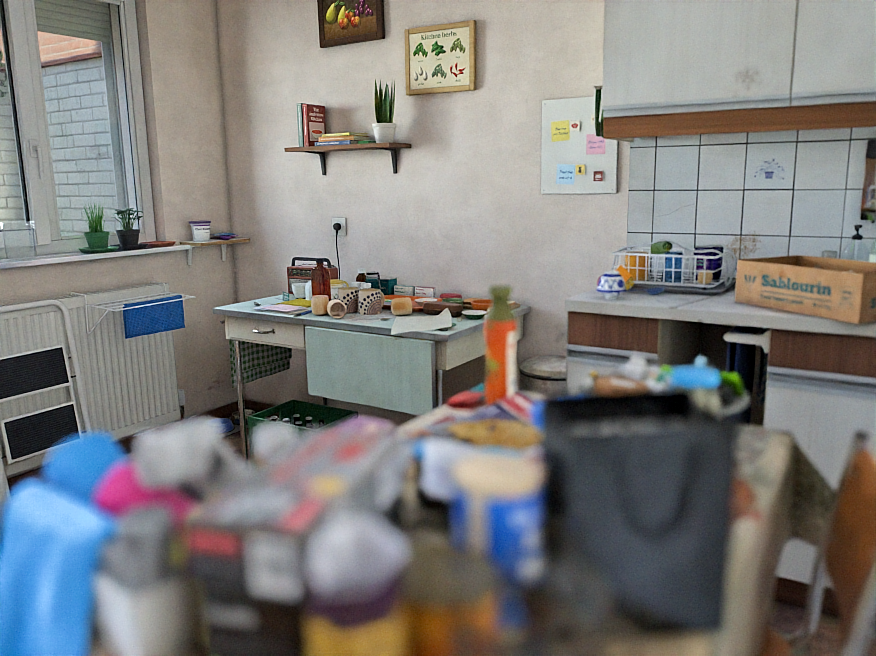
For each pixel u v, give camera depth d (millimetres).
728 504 737
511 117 2921
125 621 718
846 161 2333
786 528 1353
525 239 2983
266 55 3546
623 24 2318
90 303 3112
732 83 2180
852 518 1153
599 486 714
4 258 2974
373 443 816
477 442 1278
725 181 2537
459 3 2954
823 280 1903
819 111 2093
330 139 3232
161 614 728
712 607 759
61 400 3042
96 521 771
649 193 2684
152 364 3413
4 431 2775
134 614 705
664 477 718
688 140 2579
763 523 1062
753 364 2400
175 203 3570
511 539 732
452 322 2692
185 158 3595
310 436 842
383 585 554
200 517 640
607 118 2422
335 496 679
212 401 3885
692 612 757
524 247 2992
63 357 2979
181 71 3528
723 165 2532
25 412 2919
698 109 2258
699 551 742
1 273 2899
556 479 788
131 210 3356
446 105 3068
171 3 3444
